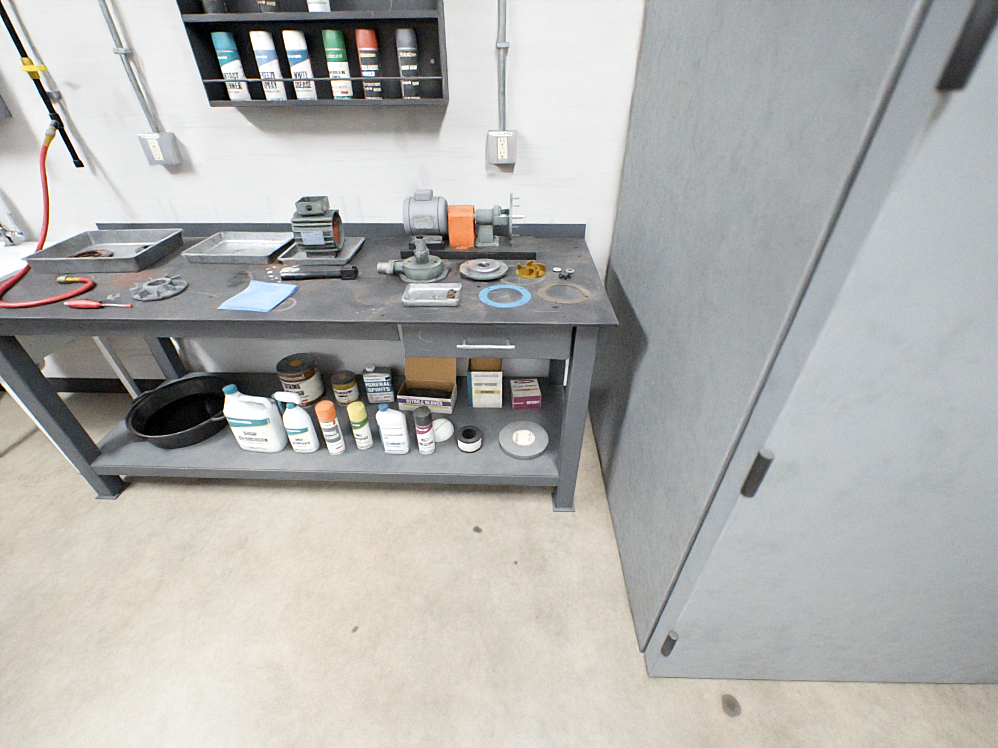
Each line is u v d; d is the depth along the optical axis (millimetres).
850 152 521
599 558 1575
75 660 1303
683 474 1013
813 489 763
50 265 1492
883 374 616
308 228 1522
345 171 1683
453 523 1698
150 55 1480
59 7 1409
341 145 1629
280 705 1213
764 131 702
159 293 1348
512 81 1495
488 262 1484
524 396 1906
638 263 1398
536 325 1212
